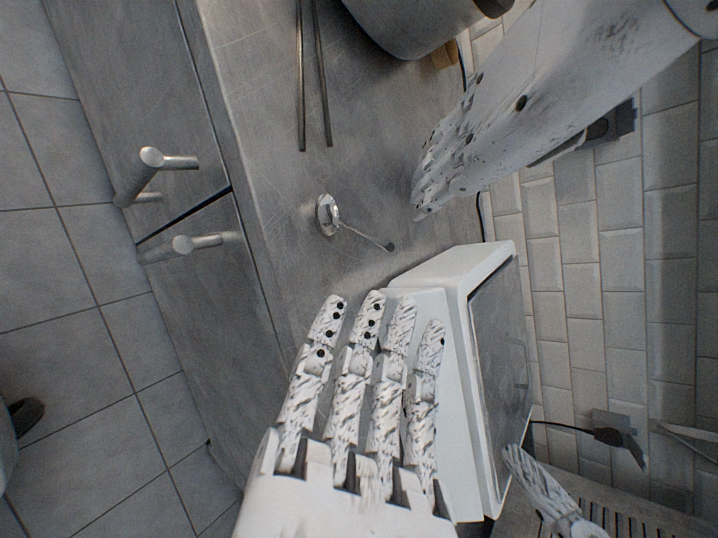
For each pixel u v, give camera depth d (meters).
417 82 0.538
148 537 0.904
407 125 0.506
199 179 0.352
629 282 0.644
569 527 0.094
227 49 0.268
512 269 0.507
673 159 0.548
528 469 0.109
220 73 0.263
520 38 0.127
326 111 0.350
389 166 0.460
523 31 0.126
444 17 0.372
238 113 0.274
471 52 0.711
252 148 0.284
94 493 0.815
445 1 0.347
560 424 0.774
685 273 0.582
